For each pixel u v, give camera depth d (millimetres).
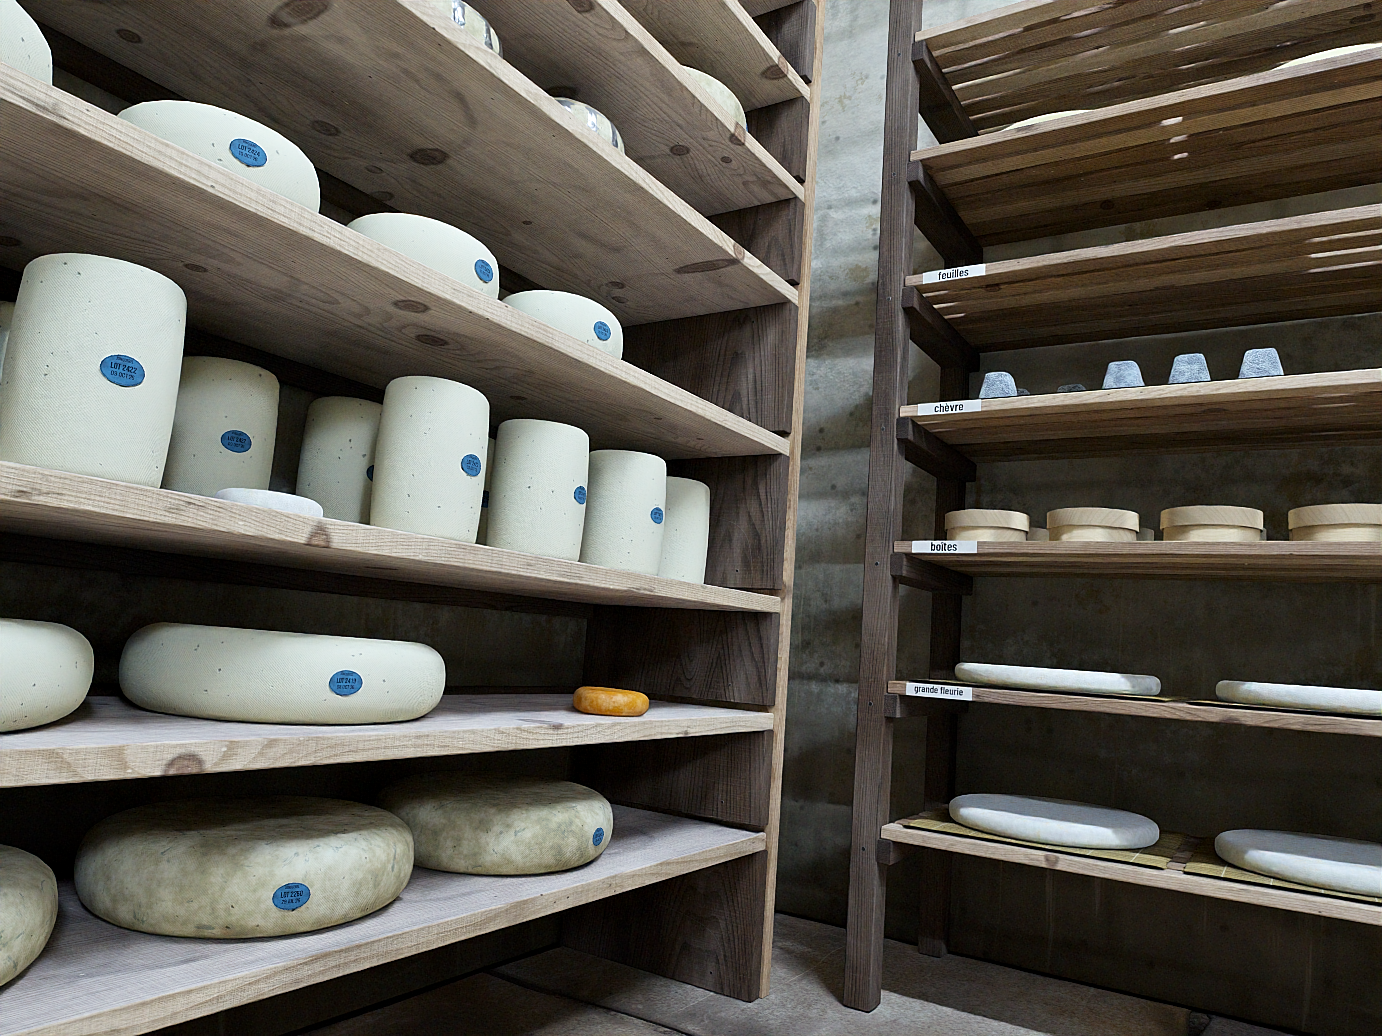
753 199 1741
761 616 1630
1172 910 1700
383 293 994
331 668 927
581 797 1309
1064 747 1841
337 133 1217
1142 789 1756
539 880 1179
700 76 1532
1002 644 1938
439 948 1538
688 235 1451
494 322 1065
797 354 1702
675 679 1706
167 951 837
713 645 1673
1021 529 1598
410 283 963
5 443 737
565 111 1169
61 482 686
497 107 1131
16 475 661
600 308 1314
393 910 1010
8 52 709
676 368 1807
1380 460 1632
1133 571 1648
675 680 1705
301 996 1323
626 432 1579
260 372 1074
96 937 857
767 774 1595
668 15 1546
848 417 2200
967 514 1605
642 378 1302
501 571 1069
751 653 1630
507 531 1212
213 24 1005
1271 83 1410
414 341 1155
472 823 1165
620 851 1374
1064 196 1800
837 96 2347
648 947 1654
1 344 872
